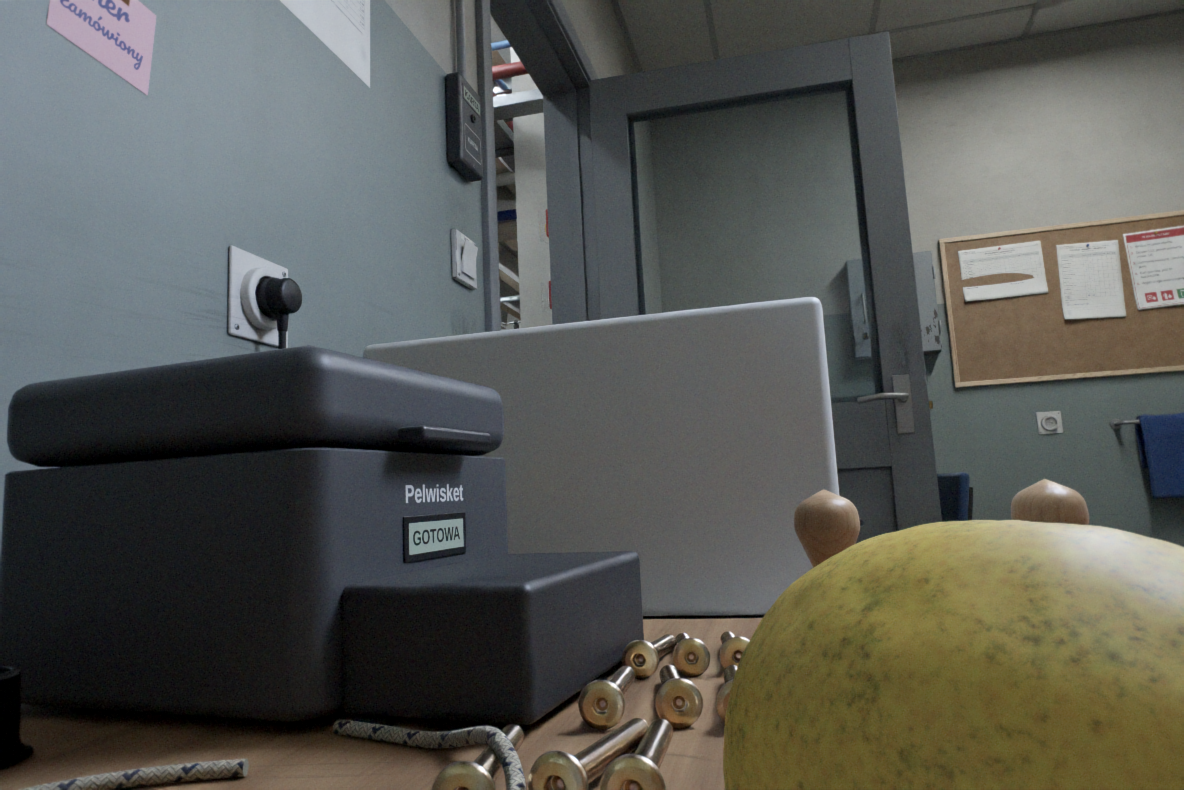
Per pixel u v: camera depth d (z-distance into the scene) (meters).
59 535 0.314
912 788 0.085
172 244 0.646
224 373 0.294
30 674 0.311
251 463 0.283
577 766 0.189
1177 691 0.078
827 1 2.813
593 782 0.212
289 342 0.790
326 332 0.856
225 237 0.710
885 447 1.960
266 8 0.797
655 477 0.579
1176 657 0.080
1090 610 0.087
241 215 0.734
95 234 0.573
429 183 1.149
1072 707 0.079
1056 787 0.077
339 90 0.923
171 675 0.286
